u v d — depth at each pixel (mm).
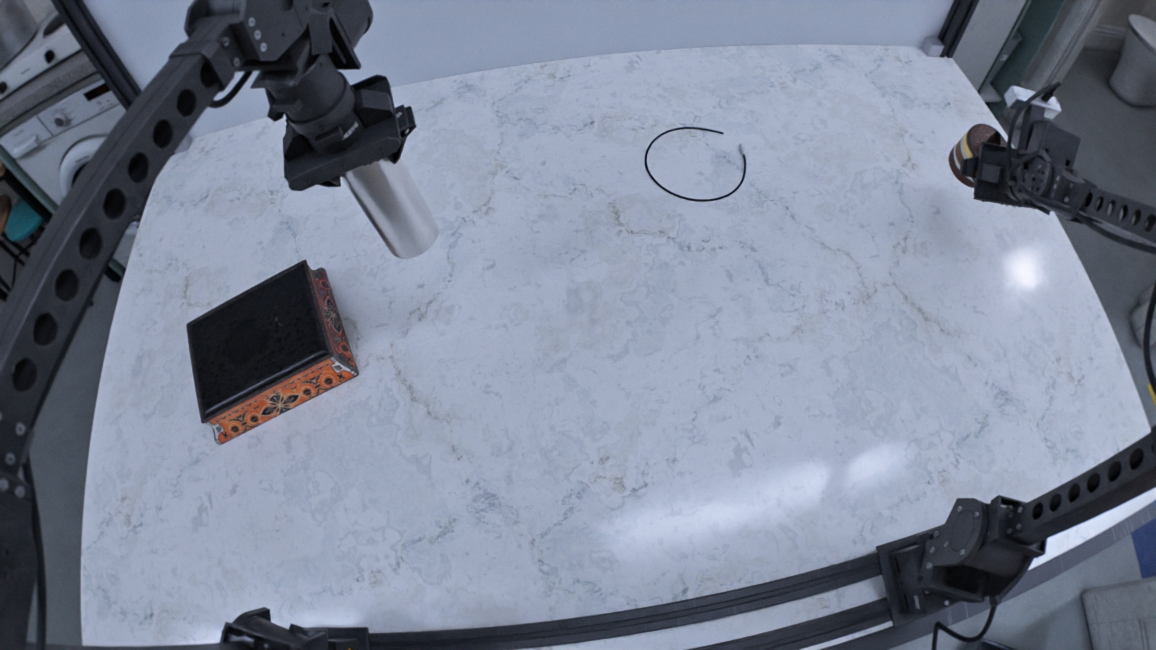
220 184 1003
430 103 1071
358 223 937
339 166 471
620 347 820
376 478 736
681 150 992
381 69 1057
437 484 733
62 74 966
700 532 697
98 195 232
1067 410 742
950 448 730
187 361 822
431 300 863
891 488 709
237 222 953
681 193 946
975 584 525
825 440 747
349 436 764
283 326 772
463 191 960
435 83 1100
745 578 667
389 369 811
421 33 1001
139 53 844
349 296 870
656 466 740
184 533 689
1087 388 756
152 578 652
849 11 1067
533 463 745
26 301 196
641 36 1093
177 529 691
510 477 737
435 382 801
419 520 710
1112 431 717
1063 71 1678
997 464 712
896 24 1100
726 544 689
